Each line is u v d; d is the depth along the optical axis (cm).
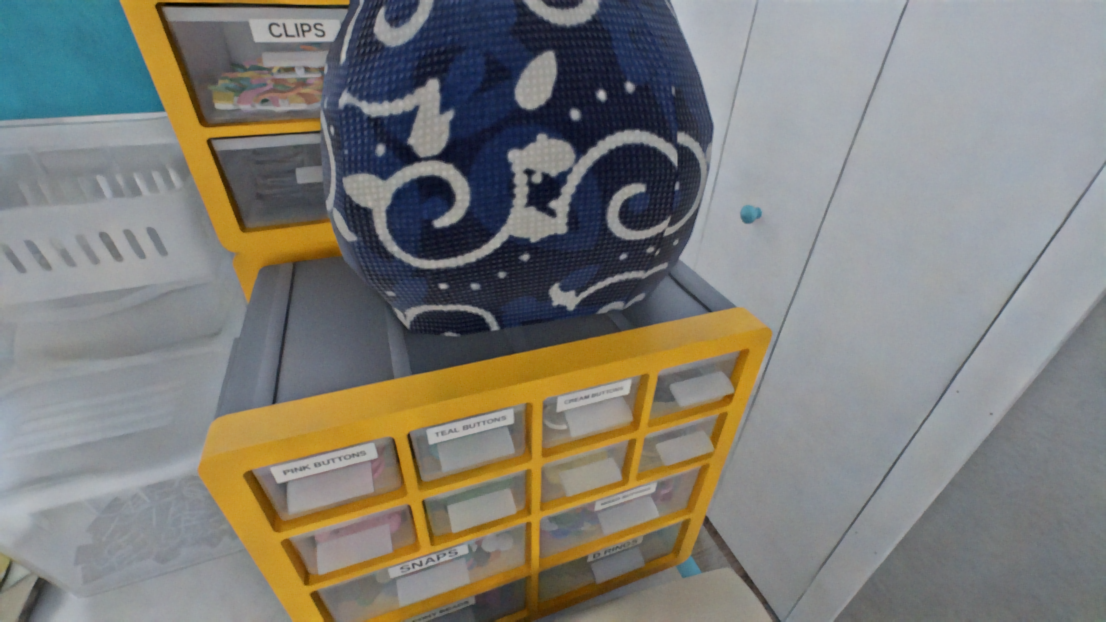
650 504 34.7
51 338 44.6
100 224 38.6
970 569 71.0
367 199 19.0
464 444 22.9
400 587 28.4
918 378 74.1
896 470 77.6
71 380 37.7
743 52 94.5
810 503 100.1
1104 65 49.9
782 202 92.3
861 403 84.3
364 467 21.3
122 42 32.2
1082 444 56.3
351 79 17.9
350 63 17.9
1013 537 64.9
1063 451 58.1
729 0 95.3
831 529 96.1
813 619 101.9
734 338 25.4
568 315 25.9
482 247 20.7
